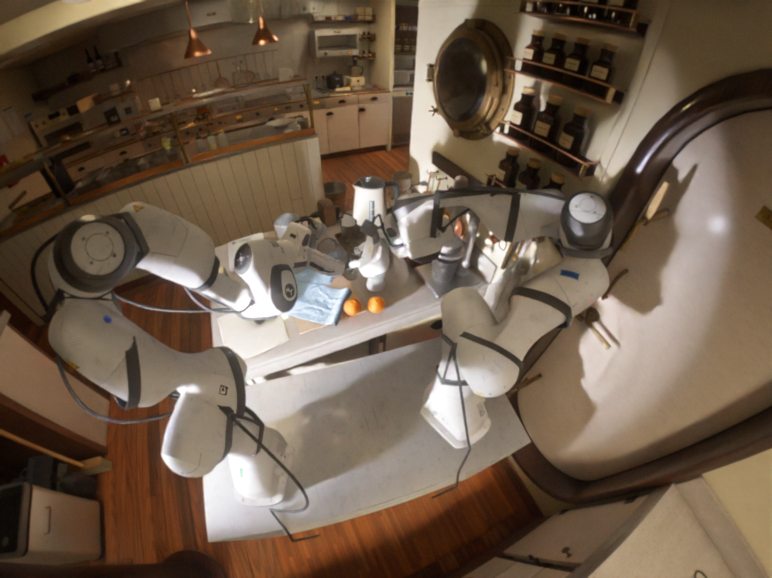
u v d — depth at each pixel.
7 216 1.564
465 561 1.086
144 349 0.363
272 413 0.815
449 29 0.792
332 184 2.867
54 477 0.927
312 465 0.721
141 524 1.091
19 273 1.539
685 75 0.316
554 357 1.020
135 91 2.532
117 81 2.417
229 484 0.670
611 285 0.682
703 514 0.429
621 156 0.502
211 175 1.914
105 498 1.139
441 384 0.678
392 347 1.180
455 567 1.070
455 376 0.658
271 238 1.287
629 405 0.735
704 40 0.259
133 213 0.362
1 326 0.836
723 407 0.459
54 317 0.277
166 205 1.895
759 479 0.319
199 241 0.455
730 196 0.372
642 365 0.673
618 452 0.796
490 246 1.051
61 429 1.026
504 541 1.103
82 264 0.260
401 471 0.716
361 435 0.782
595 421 0.880
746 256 0.371
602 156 0.541
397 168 3.678
